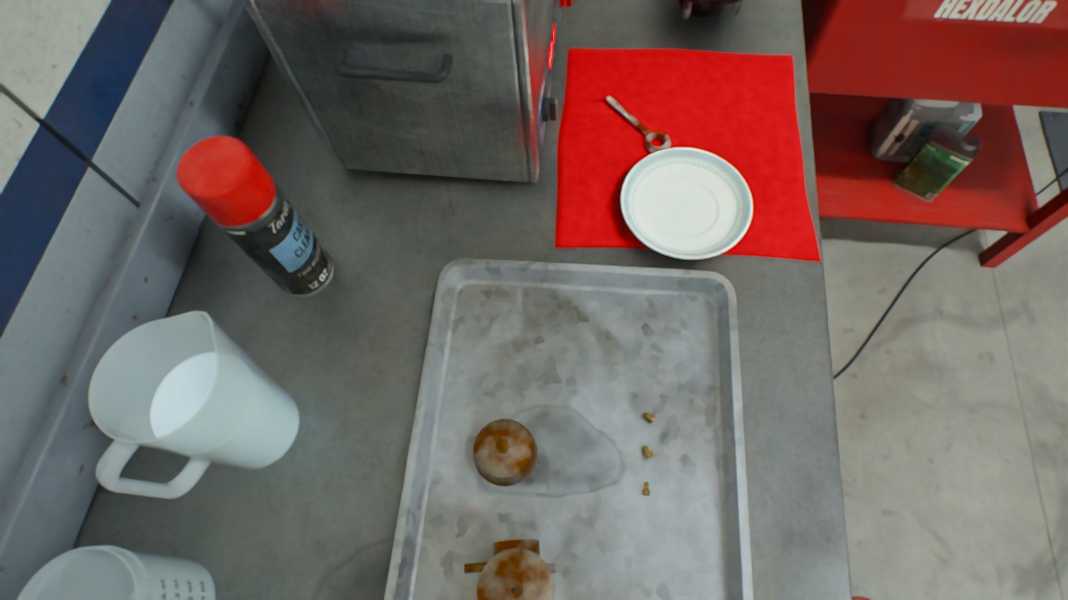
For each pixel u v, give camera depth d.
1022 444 1.460
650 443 0.596
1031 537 1.375
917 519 1.398
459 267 0.656
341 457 0.602
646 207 0.700
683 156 0.718
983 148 1.583
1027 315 1.595
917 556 1.366
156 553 0.570
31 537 0.527
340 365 0.642
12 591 0.513
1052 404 1.497
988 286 1.633
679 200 0.705
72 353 0.585
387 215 0.718
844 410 1.506
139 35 0.632
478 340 0.646
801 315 0.650
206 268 0.695
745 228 0.669
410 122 0.638
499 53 0.537
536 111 0.638
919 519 1.397
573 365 0.631
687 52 0.808
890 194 1.533
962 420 1.488
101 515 0.586
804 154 0.736
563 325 0.650
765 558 0.553
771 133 0.749
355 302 0.672
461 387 0.625
